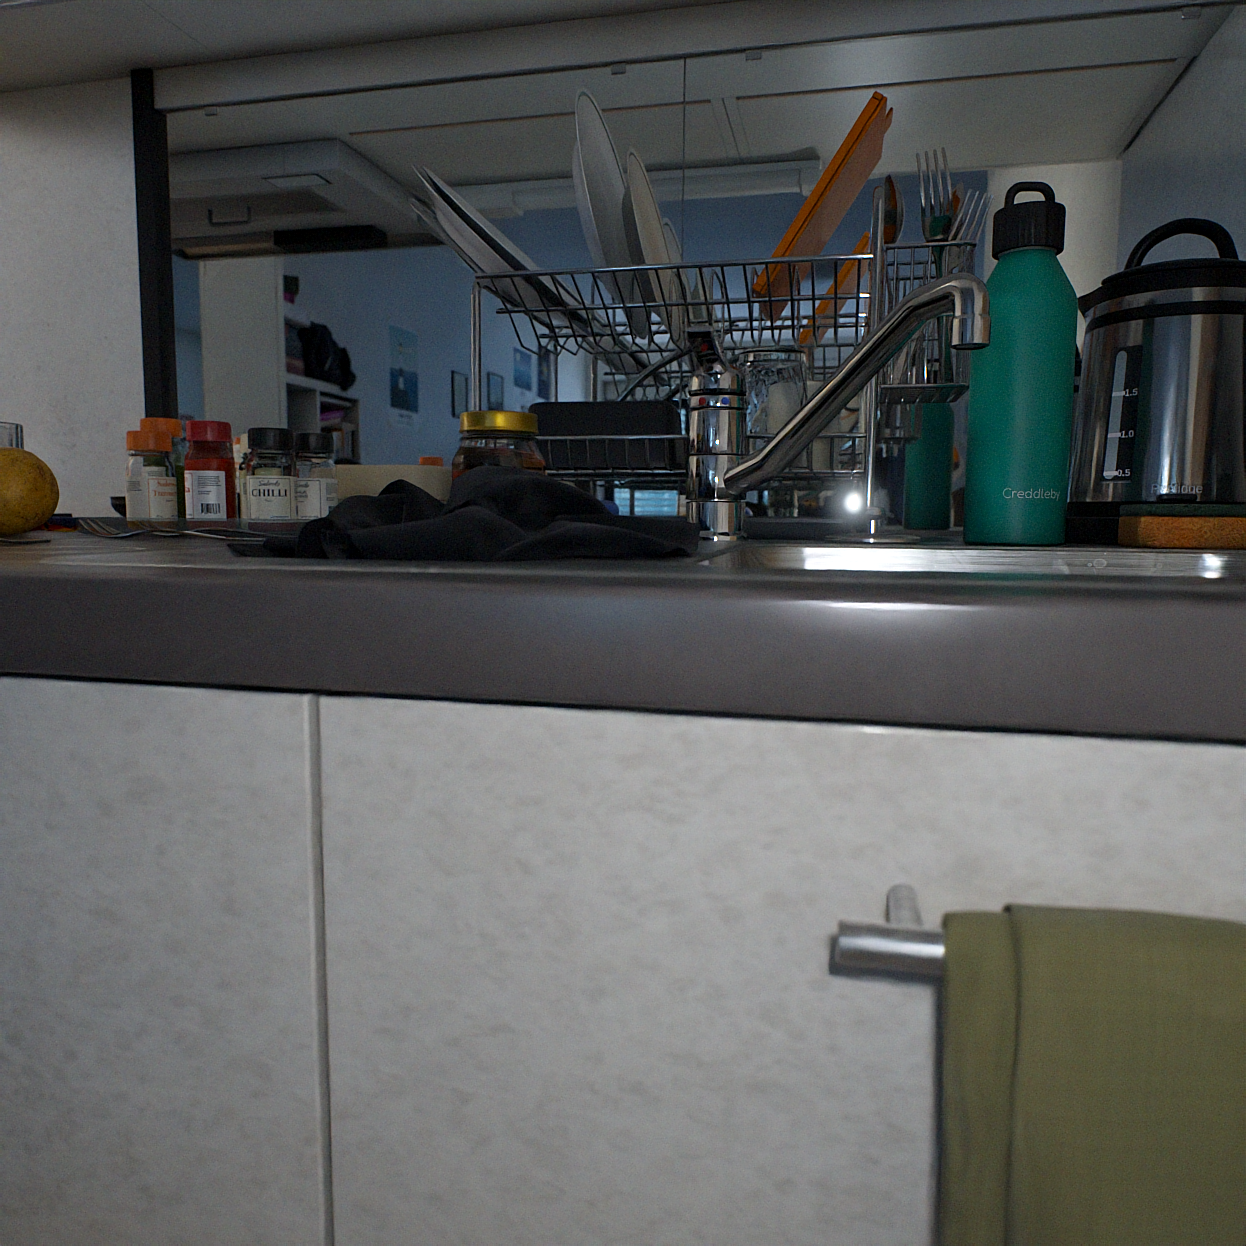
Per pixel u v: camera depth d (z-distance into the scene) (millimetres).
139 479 878
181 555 444
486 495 489
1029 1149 248
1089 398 808
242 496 916
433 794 341
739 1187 330
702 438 733
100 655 344
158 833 370
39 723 378
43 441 1379
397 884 348
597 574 342
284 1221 376
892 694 281
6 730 382
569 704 335
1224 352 741
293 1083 368
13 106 1333
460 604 310
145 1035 382
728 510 736
